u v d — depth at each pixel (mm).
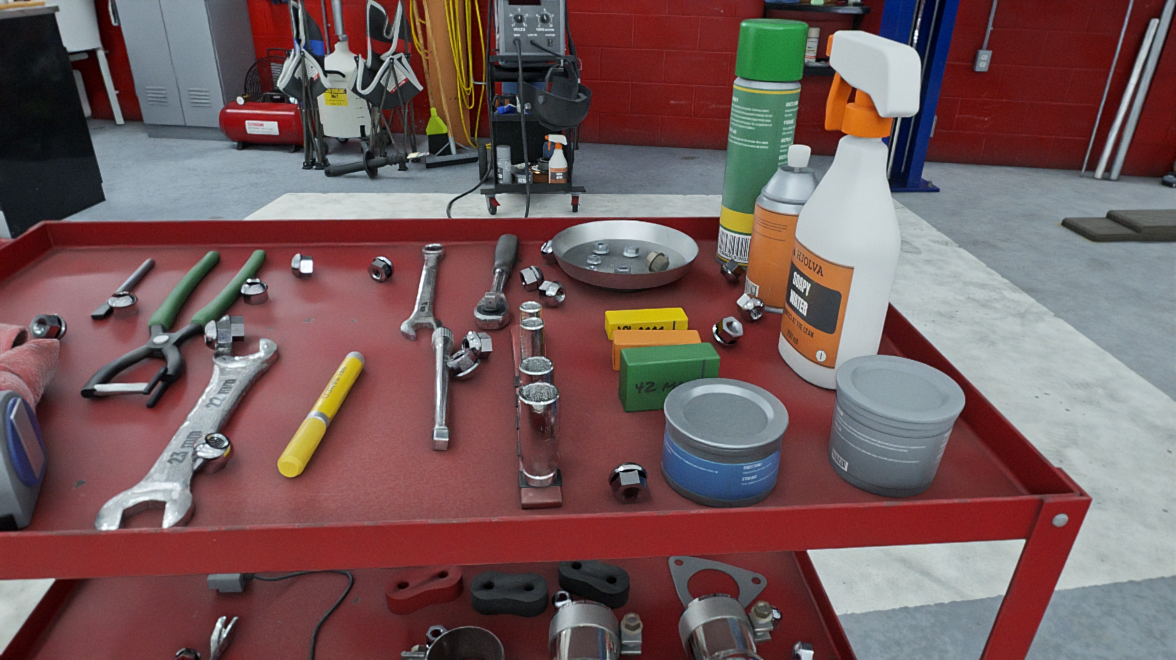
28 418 443
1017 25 4248
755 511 411
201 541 391
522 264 793
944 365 567
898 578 1548
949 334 2547
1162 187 4268
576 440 515
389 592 807
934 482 481
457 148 4677
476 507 451
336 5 4209
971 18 4264
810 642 788
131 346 618
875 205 524
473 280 753
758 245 687
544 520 402
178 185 3889
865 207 524
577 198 3573
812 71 4239
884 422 442
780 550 427
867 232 523
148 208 3552
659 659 766
